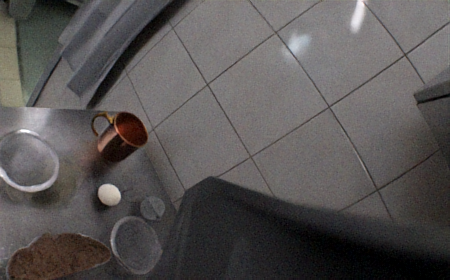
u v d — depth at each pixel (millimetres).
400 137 389
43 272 240
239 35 519
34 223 278
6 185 267
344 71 431
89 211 375
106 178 451
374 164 412
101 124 520
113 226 400
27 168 313
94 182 420
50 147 342
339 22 427
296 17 465
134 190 497
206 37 554
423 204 367
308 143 467
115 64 689
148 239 449
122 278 348
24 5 1278
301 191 475
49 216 306
